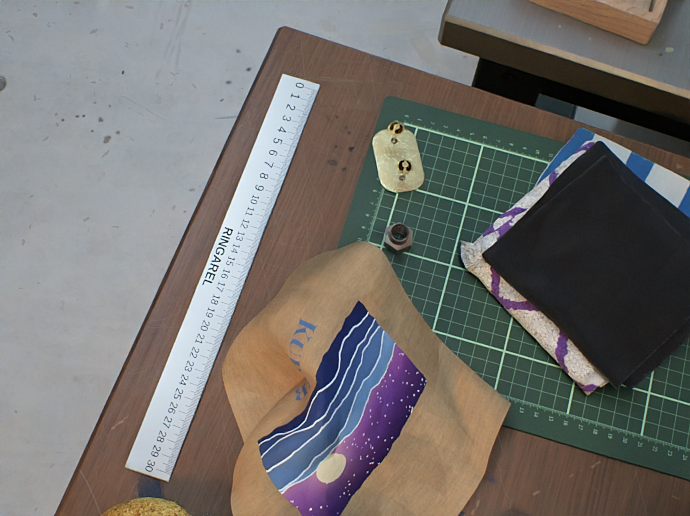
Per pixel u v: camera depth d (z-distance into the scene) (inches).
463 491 25.86
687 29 31.72
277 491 23.90
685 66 31.20
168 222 65.31
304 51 30.95
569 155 29.59
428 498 25.65
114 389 26.88
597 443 26.56
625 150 29.83
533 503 26.05
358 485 24.89
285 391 26.65
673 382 27.25
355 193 29.05
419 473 25.61
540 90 35.75
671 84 30.94
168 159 67.02
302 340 24.28
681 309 27.11
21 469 59.11
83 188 66.02
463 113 30.32
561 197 27.90
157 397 26.68
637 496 26.20
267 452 24.26
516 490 26.16
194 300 27.73
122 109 68.32
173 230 65.12
